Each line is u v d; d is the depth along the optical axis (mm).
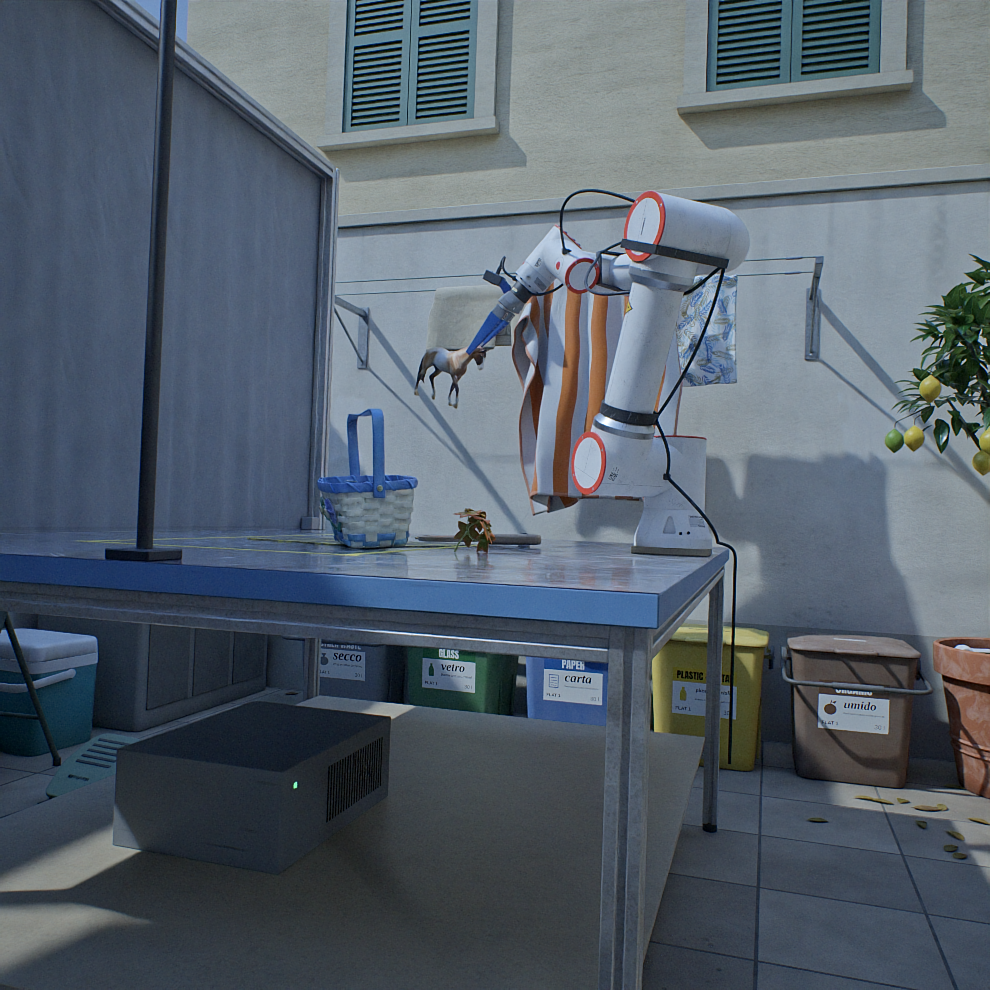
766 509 3160
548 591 805
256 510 2325
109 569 956
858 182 3082
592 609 792
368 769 1601
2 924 1130
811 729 2671
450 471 3541
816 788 2588
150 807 1382
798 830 2228
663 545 1609
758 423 3179
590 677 2884
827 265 3124
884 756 2614
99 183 1750
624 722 798
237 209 2213
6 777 2427
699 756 2053
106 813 1543
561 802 1688
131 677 2952
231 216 2181
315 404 2577
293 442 2506
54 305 1649
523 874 1345
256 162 2277
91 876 1283
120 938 1105
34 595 1009
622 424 1545
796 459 3134
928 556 2992
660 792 1772
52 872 1292
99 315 1760
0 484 1555
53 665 2673
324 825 1445
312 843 1407
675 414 2797
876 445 3054
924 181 3017
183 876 1294
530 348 2916
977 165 2968
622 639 793
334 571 902
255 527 2324
